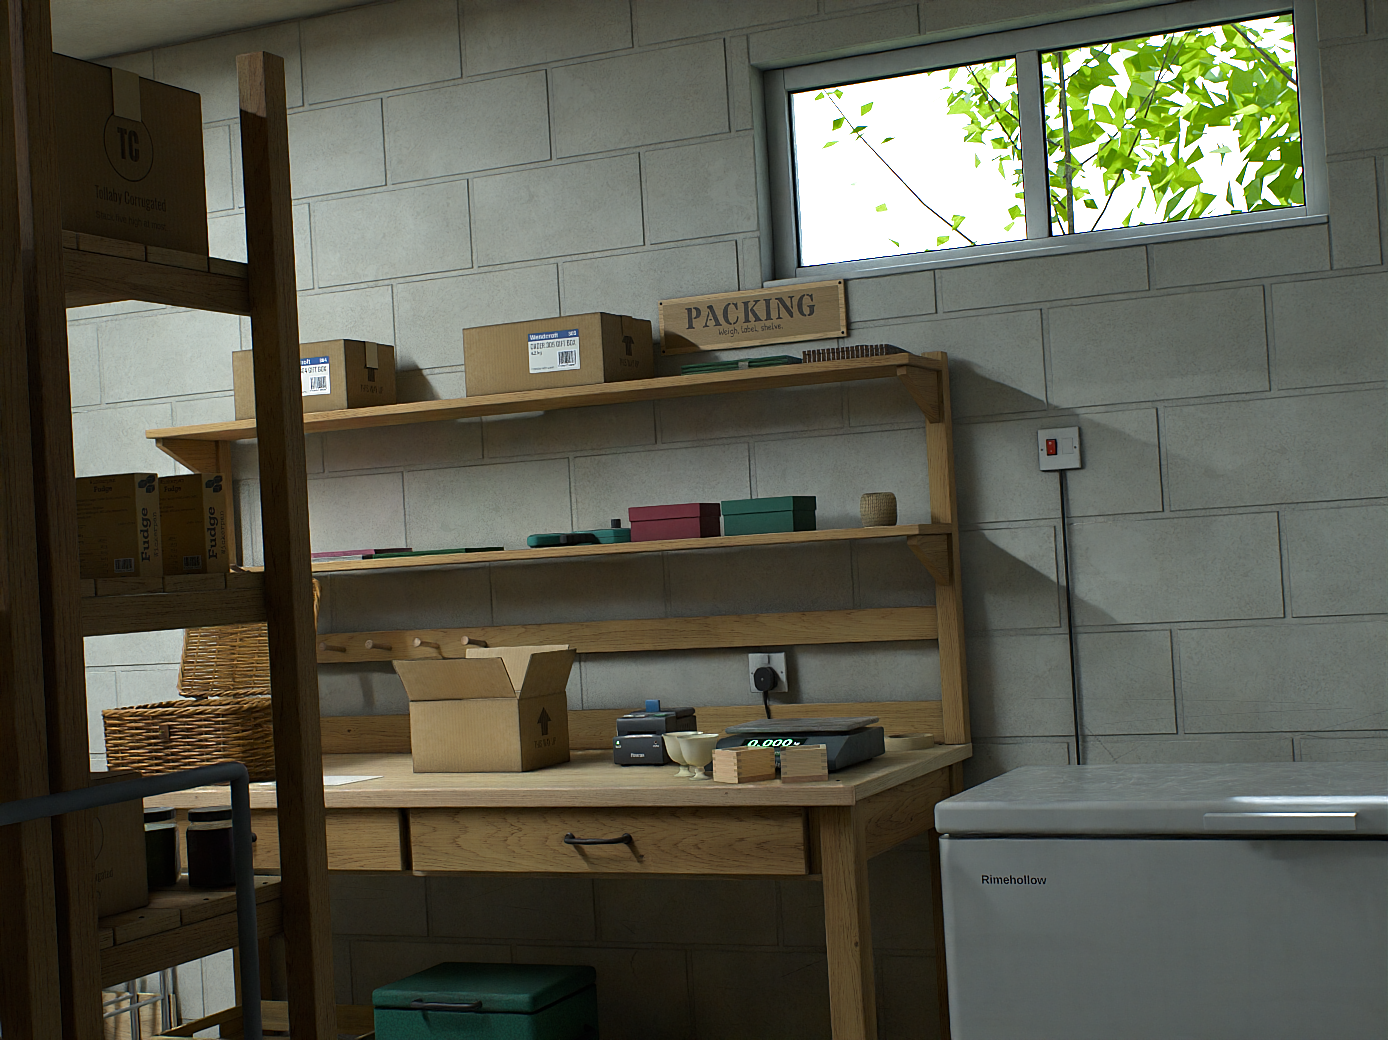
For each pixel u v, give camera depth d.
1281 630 3.966
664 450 4.516
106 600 2.317
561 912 4.632
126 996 5.052
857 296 4.325
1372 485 3.893
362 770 4.368
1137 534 4.081
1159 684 4.064
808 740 3.828
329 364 4.566
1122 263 4.090
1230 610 4.006
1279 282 3.966
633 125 4.542
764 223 4.448
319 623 4.902
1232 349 4.001
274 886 2.573
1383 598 3.886
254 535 4.983
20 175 2.190
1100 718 4.114
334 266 4.877
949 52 4.314
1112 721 4.104
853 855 3.583
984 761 4.216
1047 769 3.968
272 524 2.584
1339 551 3.919
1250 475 3.988
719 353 4.459
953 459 4.207
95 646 5.187
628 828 3.746
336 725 4.832
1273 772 3.703
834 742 3.797
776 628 4.358
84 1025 2.178
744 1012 4.444
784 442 4.396
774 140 4.482
